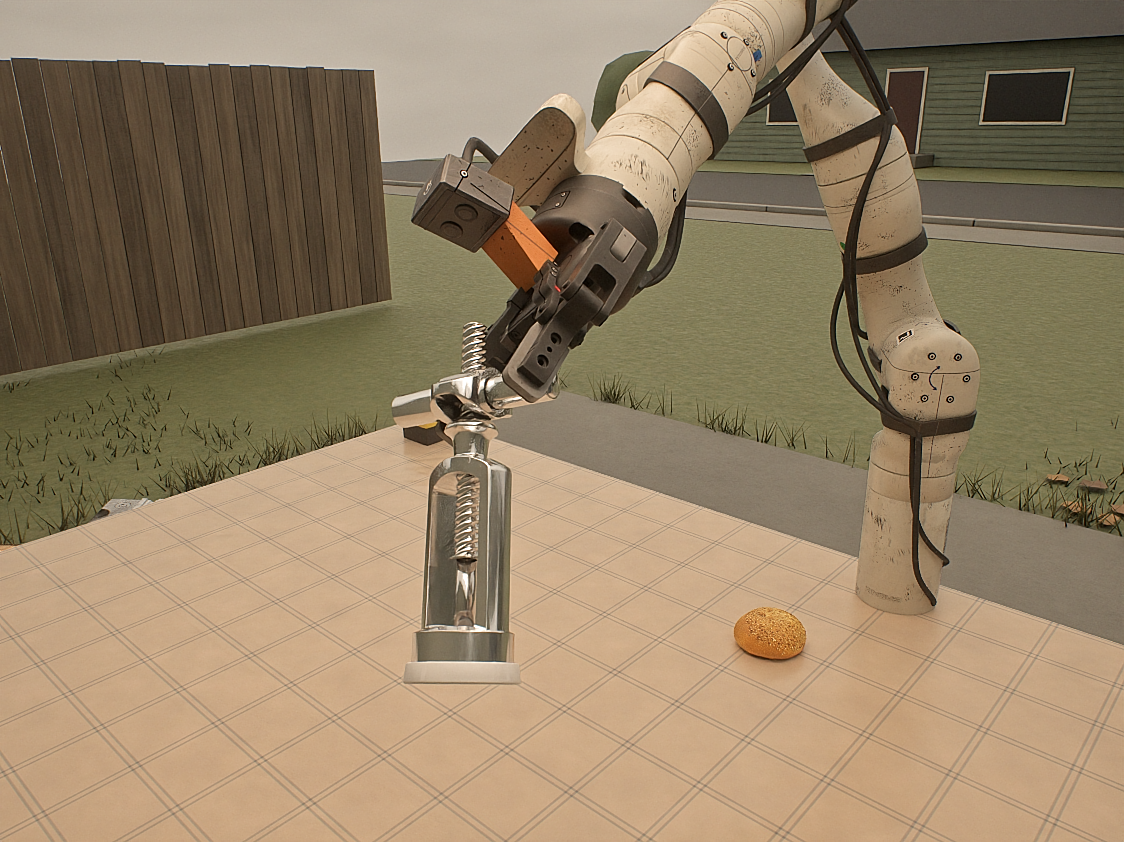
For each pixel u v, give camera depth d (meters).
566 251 0.502
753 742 0.810
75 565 1.147
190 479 3.690
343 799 0.749
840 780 0.762
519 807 0.737
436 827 0.718
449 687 0.893
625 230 0.452
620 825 0.717
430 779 0.770
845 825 0.714
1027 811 0.726
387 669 0.923
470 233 0.491
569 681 0.900
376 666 0.928
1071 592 2.784
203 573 1.122
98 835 0.714
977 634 0.971
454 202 0.470
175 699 0.880
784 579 1.089
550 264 0.480
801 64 0.774
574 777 0.770
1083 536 3.144
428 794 0.753
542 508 1.293
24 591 1.085
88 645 0.972
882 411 0.938
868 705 0.858
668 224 0.546
